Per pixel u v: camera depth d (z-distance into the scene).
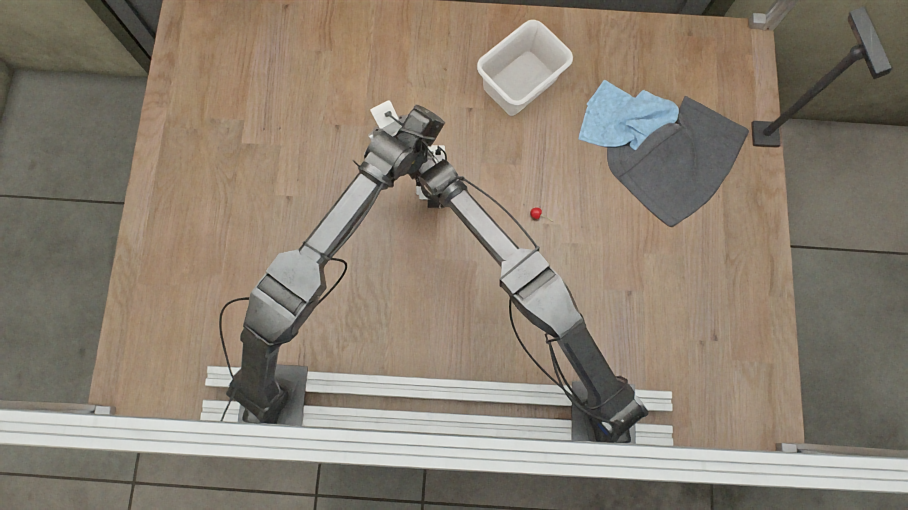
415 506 2.046
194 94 1.534
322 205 1.471
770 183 1.500
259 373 1.075
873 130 2.384
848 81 2.117
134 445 0.579
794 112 1.396
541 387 1.341
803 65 2.044
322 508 2.040
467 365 1.389
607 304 1.426
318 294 1.011
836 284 2.240
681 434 1.361
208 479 2.056
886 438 2.116
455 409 1.367
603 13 1.603
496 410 1.367
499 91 1.437
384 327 1.406
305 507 2.040
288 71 1.552
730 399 1.380
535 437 1.316
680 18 1.602
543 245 1.456
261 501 2.043
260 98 1.534
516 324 1.412
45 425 0.588
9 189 2.280
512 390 1.339
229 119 1.519
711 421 1.368
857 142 2.371
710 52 1.581
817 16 1.802
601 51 1.577
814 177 2.335
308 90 1.540
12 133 2.332
